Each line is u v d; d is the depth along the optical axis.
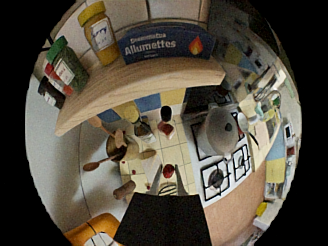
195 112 0.459
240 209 0.648
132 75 0.069
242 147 0.383
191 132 0.493
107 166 0.334
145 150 0.437
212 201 0.335
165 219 0.059
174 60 0.073
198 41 0.054
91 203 0.140
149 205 0.079
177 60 0.073
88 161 0.218
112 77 0.073
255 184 0.750
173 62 0.072
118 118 0.371
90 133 0.267
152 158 0.378
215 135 0.290
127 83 0.066
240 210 0.634
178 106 0.404
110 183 0.309
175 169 0.192
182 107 0.422
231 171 0.380
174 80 0.073
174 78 0.070
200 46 0.059
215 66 0.070
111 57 0.078
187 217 0.058
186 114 0.457
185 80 0.075
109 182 0.305
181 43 0.059
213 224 0.702
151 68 0.070
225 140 0.276
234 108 0.523
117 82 0.069
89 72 0.095
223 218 0.702
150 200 0.087
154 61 0.074
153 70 0.069
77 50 0.059
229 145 0.270
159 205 0.080
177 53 0.070
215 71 0.067
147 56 0.072
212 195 0.351
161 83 0.073
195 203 0.076
